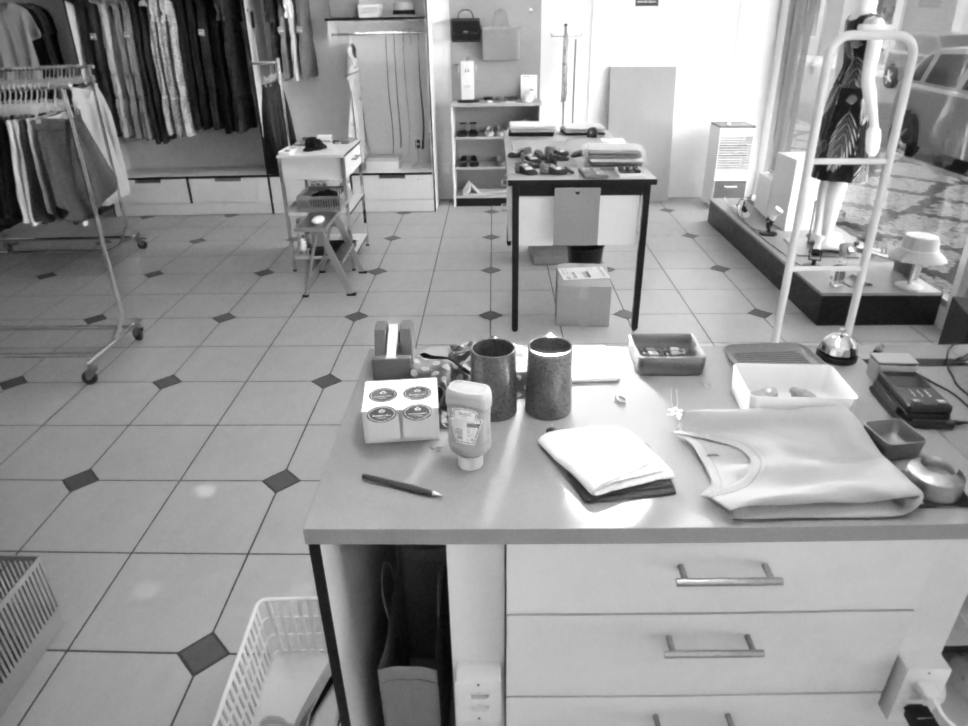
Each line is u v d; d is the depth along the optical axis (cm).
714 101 616.3
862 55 378.5
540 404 122.0
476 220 588.7
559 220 345.4
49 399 317.4
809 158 245.4
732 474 105.6
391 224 581.2
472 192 637.5
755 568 101.8
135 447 280.4
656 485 104.6
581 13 585.0
